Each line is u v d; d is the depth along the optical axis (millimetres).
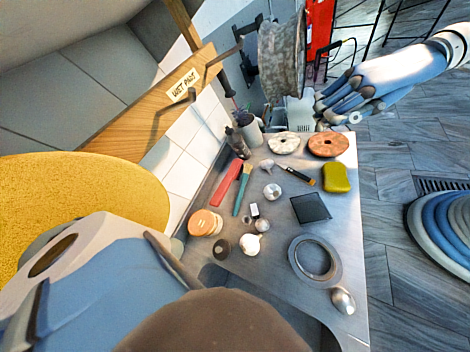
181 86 212
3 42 117
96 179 100
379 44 2264
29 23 112
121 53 282
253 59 815
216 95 562
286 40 512
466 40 235
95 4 142
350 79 293
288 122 1371
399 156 1172
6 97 184
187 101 142
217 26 523
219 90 575
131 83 302
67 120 231
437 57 257
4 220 72
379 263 854
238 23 641
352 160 450
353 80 287
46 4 102
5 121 185
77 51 232
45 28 133
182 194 459
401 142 1234
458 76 1427
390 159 1182
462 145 1066
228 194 537
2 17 90
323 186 420
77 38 211
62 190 88
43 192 82
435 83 1472
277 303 462
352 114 294
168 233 428
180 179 445
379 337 706
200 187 520
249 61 759
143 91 325
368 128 1429
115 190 109
